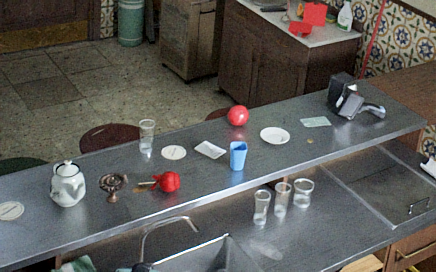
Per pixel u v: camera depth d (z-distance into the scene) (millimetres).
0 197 2432
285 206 2848
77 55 5776
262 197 2886
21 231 2289
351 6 4725
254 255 2565
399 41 4407
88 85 5342
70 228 2329
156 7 6085
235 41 5128
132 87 5391
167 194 2552
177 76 5638
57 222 2348
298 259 2572
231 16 5134
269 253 2583
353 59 4734
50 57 5690
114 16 6124
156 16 6389
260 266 2516
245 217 2756
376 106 3219
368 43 4639
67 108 5005
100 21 6040
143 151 2784
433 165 3203
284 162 2826
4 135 4610
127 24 5934
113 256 2478
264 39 4829
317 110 3246
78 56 5762
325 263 2568
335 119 3189
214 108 5240
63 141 4624
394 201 2945
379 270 2838
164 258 2496
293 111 3212
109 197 2476
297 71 4572
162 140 2872
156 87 5433
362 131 3119
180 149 2822
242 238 2642
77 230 2324
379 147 3329
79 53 5813
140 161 2720
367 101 3382
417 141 3320
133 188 2561
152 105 5177
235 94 5234
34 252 2209
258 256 2562
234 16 5101
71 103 5074
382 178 3089
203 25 5370
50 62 5611
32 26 5698
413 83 3619
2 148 4476
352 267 2774
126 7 5875
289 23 4679
